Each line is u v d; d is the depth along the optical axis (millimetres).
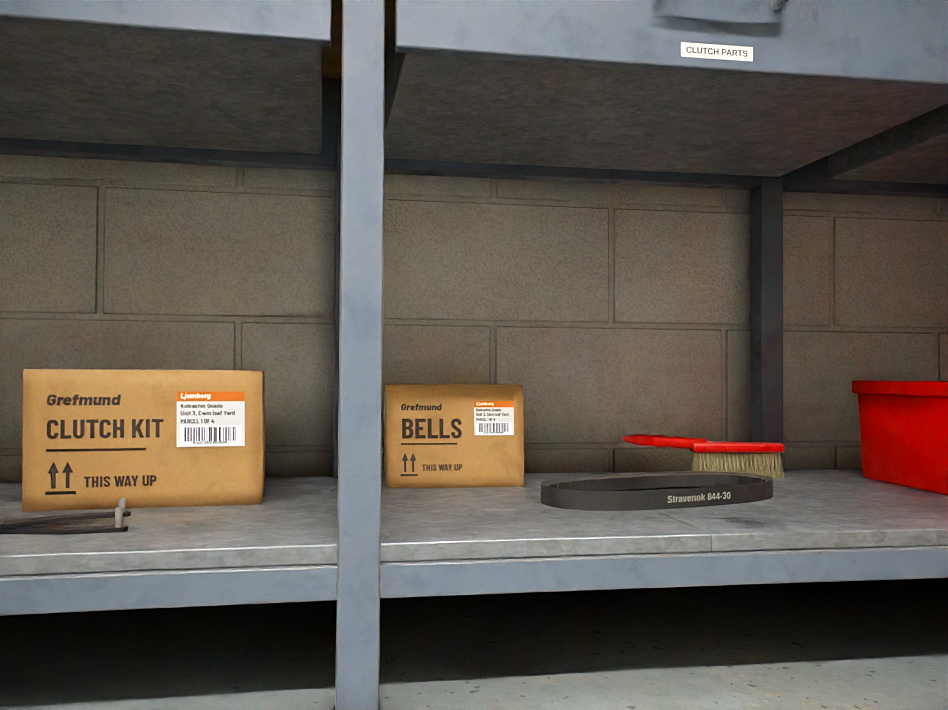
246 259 1491
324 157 1460
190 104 1106
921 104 1093
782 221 1602
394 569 887
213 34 869
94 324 1446
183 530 964
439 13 905
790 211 1676
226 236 1486
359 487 881
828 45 982
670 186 1606
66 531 939
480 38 912
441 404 1334
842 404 1682
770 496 1243
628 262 1612
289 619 1247
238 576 860
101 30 871
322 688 976
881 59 994
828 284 1683
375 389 887
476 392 1344
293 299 1503
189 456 1136
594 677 1016
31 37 892
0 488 1309
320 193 1519
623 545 941
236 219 1490
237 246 1489
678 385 1624
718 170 1442
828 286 1683
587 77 995
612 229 1612
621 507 1119
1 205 1426
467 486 1337
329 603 1334
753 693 970
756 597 1388
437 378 1545
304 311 1506
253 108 1119
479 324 1563
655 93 1050
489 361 1563
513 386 1354
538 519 1047
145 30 862
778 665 1065
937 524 1038
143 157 1416
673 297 1626
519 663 1062
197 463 1139
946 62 1008
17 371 1424
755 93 1050
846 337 1687
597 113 1131
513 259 1574
